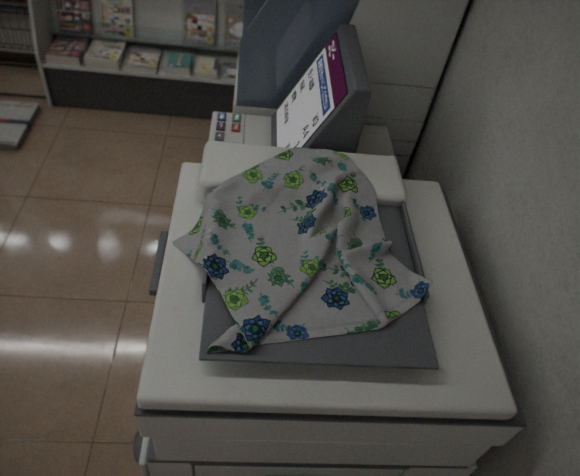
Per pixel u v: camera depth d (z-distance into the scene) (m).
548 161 0.980
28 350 1.942
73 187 2.574
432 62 1.476
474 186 1.284
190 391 0.814
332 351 0.846
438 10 1.364
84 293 2.147
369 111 1.595
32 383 1.856
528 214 1.036
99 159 2.743
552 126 0.974
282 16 1.368
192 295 0.942
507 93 1.150
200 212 1.093
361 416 0.861
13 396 1.815
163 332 0.882
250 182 1.072
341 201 1.075
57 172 2.635
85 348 1.975
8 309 2.053
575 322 0.874
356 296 0.928
